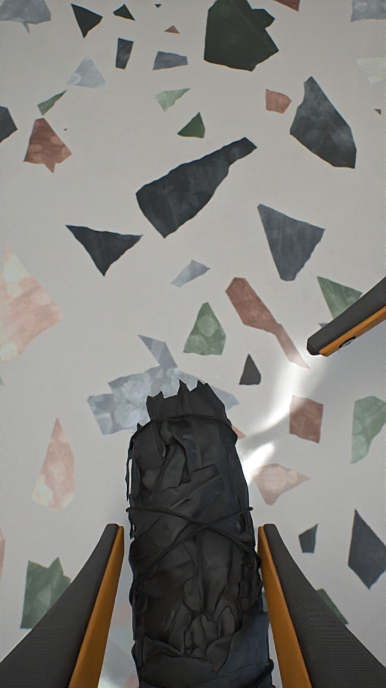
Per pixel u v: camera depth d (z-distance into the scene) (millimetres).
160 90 238
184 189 223
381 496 188
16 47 244
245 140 231
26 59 242
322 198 223
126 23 249
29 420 193
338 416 196
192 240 216
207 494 135
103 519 184
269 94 239
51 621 100
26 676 85
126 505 185
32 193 221
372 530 184
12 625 173
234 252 215
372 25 252
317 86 240
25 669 86
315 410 196
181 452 140
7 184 222
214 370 200
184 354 202
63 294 208
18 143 229
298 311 208
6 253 213
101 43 245
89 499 186
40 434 192
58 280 210
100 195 222
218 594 124
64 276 210
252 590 128
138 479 141
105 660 171
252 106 236
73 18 250
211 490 136
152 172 225
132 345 203
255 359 202
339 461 191
